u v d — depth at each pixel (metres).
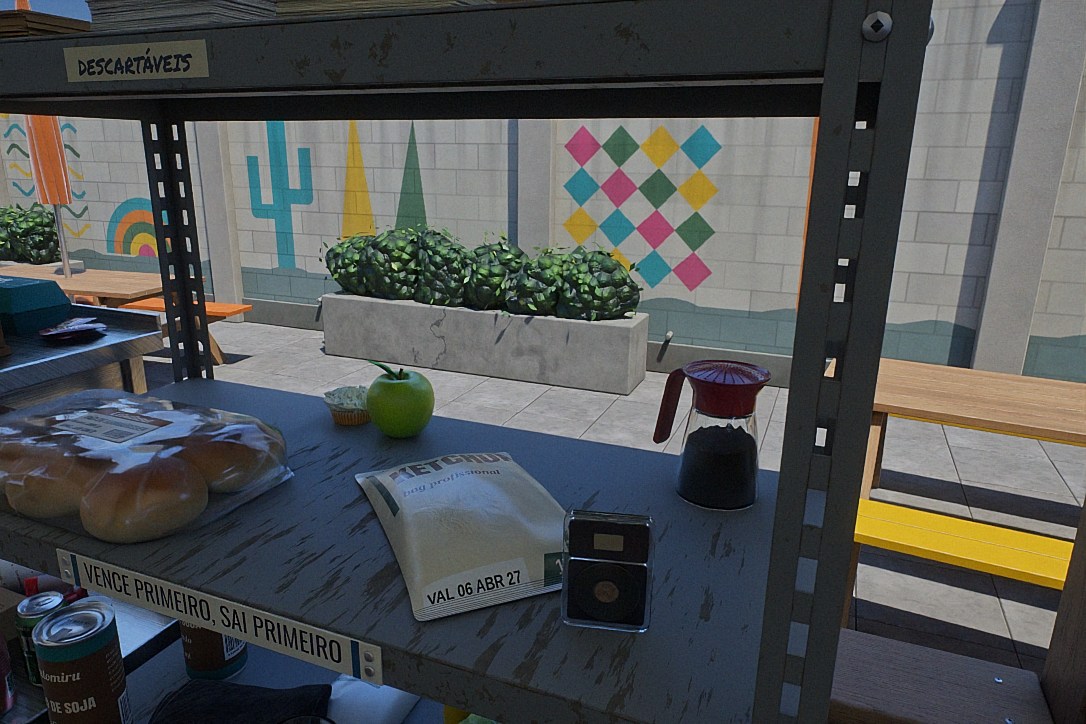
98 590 0.620
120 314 1.129
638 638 0.516
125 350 1.058
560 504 0.711
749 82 0.518
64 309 1.120
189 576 0.584
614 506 0.708
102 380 1.073
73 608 0.901
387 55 0.395
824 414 0.351
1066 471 3.978
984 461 4.096
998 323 4.646
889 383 2.933
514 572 0.570
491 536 0.589
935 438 4.420
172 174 1.020
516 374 5.425
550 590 0.564
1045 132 4.306
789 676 0.393
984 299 4.651
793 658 0.389
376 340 5.839
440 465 0.703
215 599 0.563
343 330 5.941
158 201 1.009
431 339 5.636
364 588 0.571
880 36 0.302
